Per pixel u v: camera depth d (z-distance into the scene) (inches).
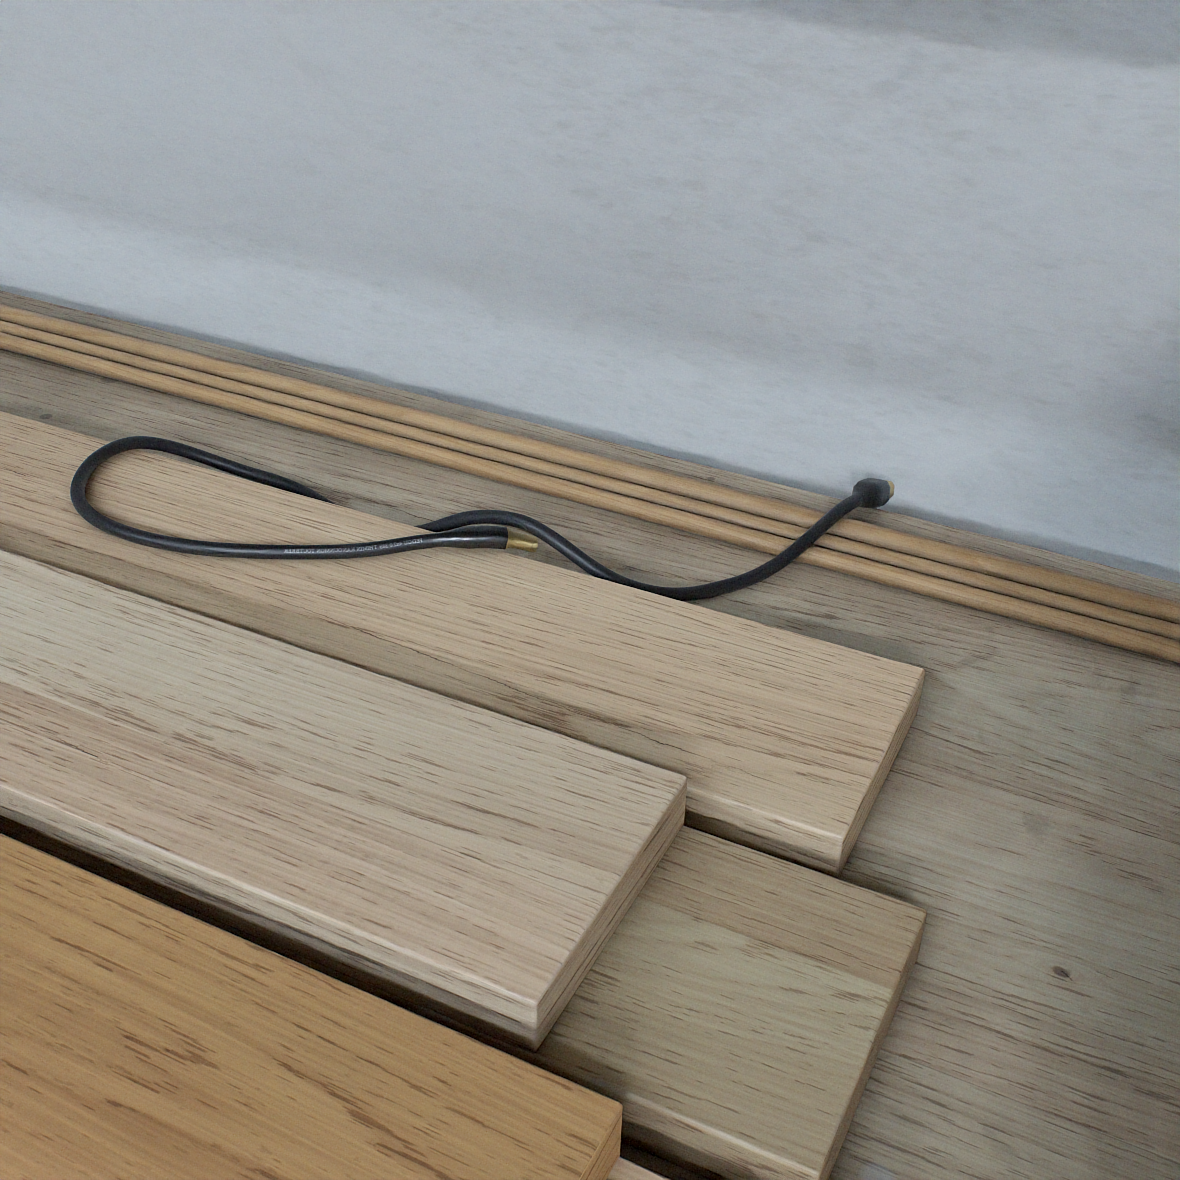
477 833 18.37
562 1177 14.35
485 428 30.27
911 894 20.08
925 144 27.46
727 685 22.48
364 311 35.28
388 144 32.68
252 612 23.81
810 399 31.13
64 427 30.85
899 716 21.96
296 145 33.80
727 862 19.28
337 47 32.05
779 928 18.33
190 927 16.95
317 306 35.85
